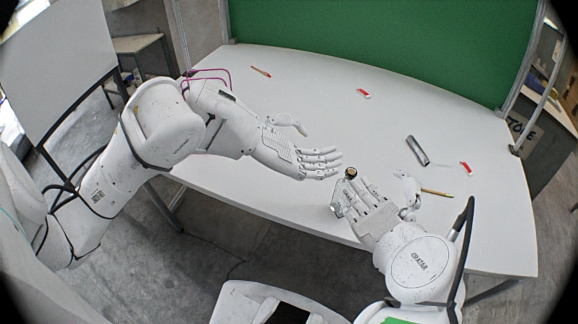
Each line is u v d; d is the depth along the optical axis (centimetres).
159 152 25.8
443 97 92.2
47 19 60.3
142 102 26.4
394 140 73.5
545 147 88.3
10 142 140.8
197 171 65.9
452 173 64.3
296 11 100.1
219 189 62.1
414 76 100.6
